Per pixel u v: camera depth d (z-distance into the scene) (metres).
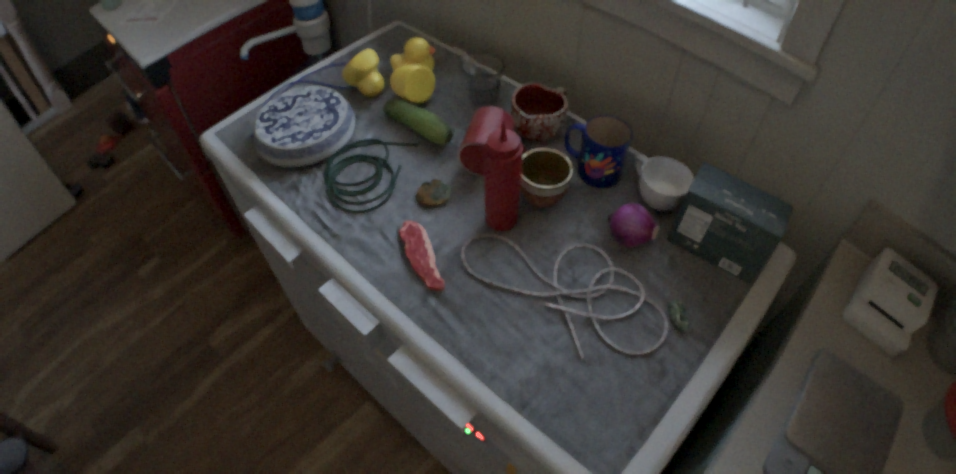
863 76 0.666
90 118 2.370
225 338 1.680
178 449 1.454
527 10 1.063
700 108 0.923
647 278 0.815
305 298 1.250
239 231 1.800
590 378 0.720
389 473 1.448
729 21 0.764
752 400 0.702
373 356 1.053
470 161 0.911
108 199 2.040
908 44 0.590
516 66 1.200
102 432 1.464
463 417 0.707
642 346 0.748
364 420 1.537
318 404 1.561
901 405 0.644
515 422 0.686
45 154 2.224
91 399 1.526
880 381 0.689
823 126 0.765
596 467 0.649
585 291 0.794
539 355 0.740
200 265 1.848
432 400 0.721
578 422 0.684
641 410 0.693
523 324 0.768
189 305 1.749
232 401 1.555
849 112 0.717
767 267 0.830
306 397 1.573
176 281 1.806
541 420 0.686
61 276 1.806
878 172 0.736
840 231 0.854
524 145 0.980
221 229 1.945
